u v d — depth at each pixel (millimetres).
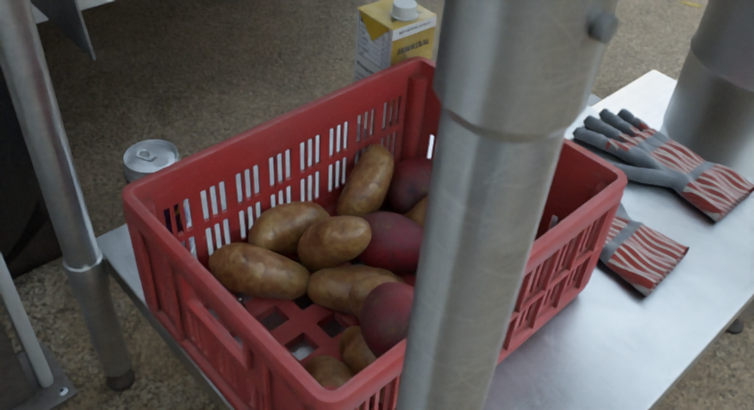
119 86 1488
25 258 1073
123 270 791
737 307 804
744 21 1030
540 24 166
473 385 274
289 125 743
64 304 1051
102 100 1447
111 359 897
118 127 1382
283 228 755
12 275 1074
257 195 767
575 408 693
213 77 1535
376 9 853
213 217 736
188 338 694
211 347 649
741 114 1096
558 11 164
